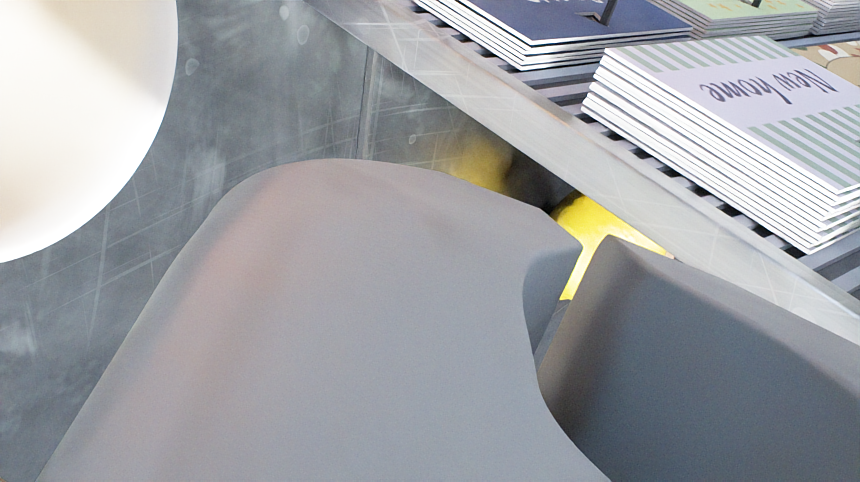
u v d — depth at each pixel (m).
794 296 0.217
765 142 0.231
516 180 0.568
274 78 0.422
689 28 0.318
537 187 0.585
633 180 0.236
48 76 0.287
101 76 0.276
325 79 0.443
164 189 0.399
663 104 0.243
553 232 0.091
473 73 0.258
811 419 0.074
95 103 0.276
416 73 0.269
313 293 0.051
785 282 0.218
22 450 0.388
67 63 0.284
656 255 0.110
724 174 0.237
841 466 0.070
